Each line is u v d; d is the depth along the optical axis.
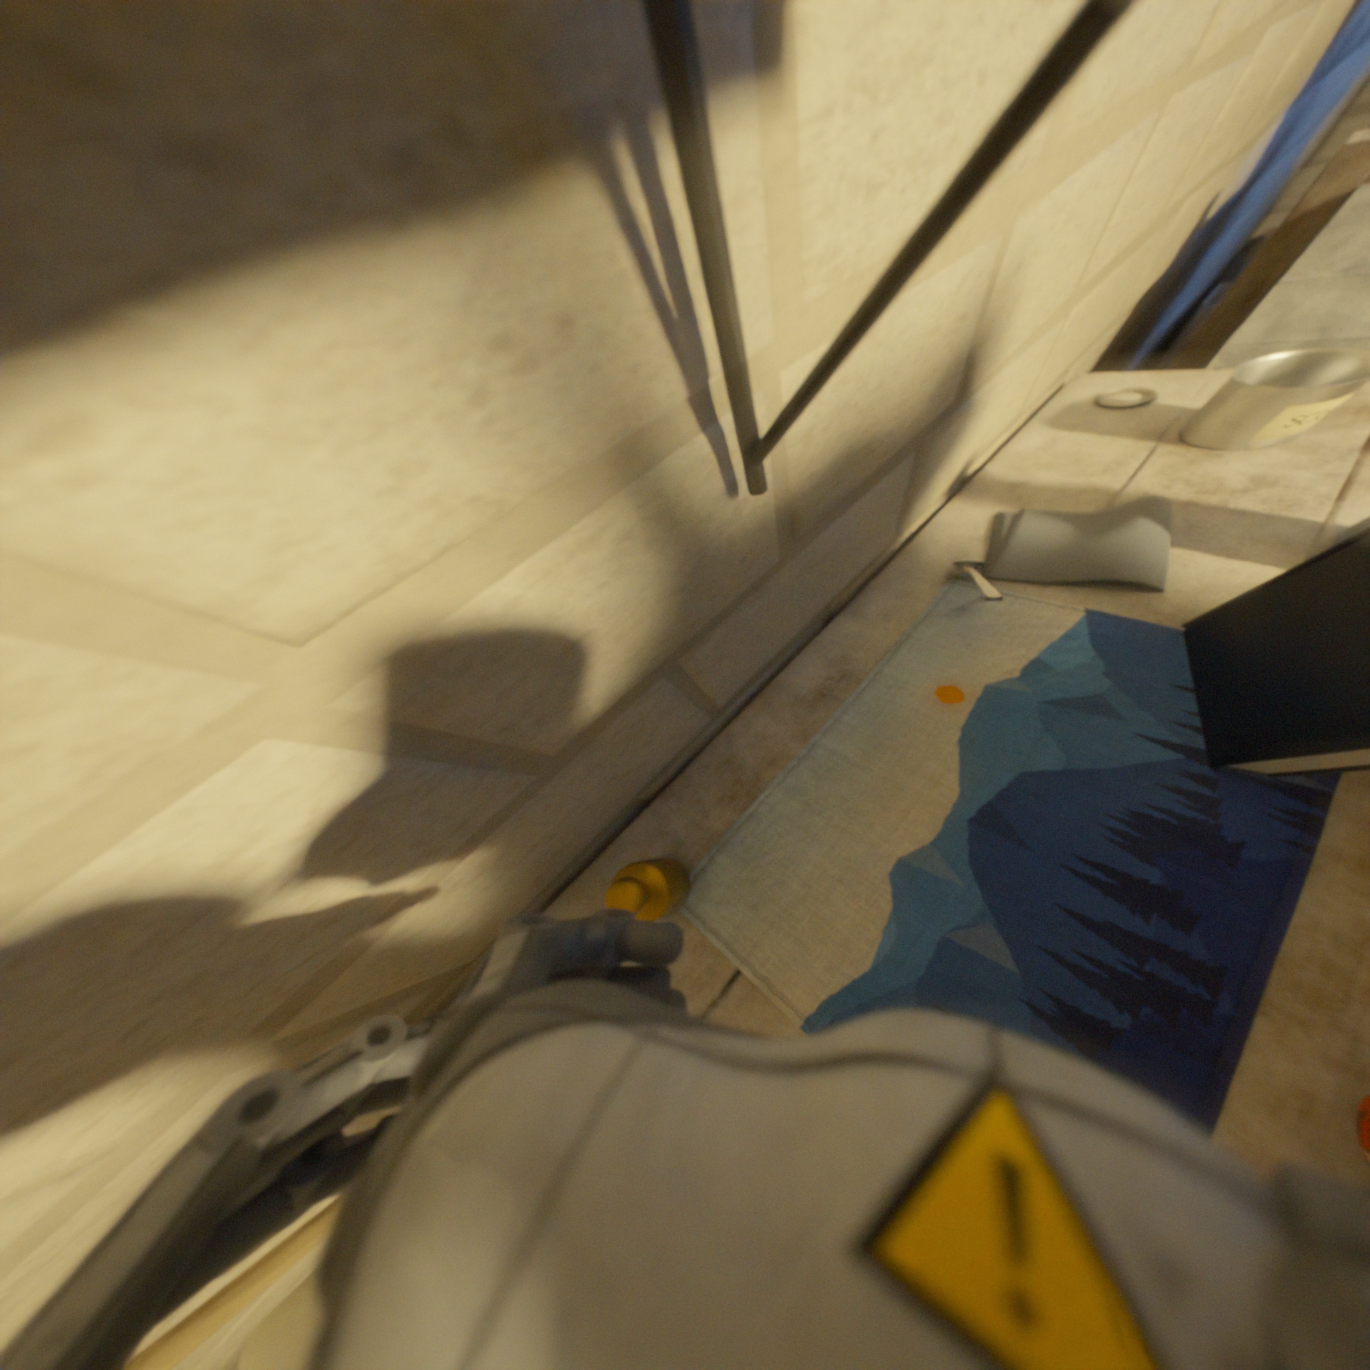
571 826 0.288
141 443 0.069
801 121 0.117
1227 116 0.397
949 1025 0.051
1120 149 0.272
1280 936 0.215
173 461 0.072
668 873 0.282
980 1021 0.225
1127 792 0.270
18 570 0.070
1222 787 0.258
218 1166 0.081
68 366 0.061
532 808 0.237
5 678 0.074
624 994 0.064
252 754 0.113
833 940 0.264
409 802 0.165
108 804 0.097
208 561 0.083
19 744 0.080
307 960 0.176
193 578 0.083
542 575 0.145
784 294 0.150
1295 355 0.391
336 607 0.104
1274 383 0.414
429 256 0.080
